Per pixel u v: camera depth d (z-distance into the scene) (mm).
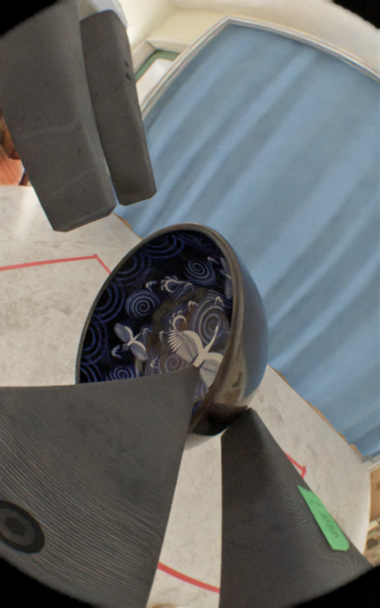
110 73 69
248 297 62
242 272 65
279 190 644
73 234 622
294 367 715
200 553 199
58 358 342
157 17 1094
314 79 479
